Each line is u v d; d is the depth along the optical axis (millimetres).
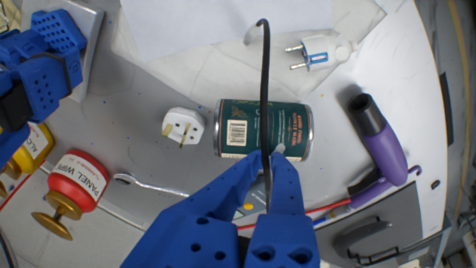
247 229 465
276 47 192
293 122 191
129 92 246
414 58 164
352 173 305
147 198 418
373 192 292
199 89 236
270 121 193
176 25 185
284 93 227
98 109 268
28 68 106
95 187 330
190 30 188
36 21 142
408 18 137
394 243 507
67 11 153
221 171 331
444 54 740
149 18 180
